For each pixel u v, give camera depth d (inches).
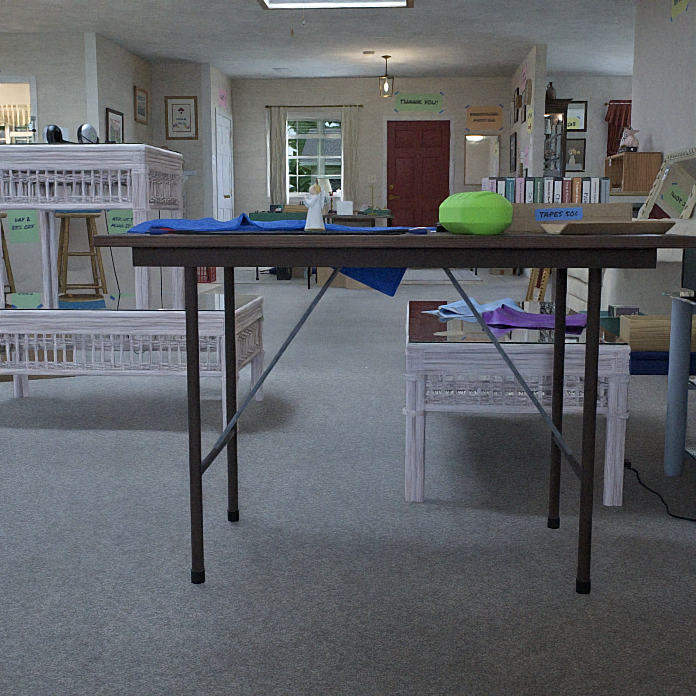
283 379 163.28
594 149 504.40
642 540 83.06
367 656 61.34
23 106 515.75
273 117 509.45
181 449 114.99
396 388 154.92
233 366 86.16
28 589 72.25
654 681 58.07
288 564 77.39
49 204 121.98
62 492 97.30
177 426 127.36
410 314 118.17
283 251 67.78
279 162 512.92
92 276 283.39
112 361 123.53
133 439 120.06
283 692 56.74
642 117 318.22
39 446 116.46
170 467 106.86
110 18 351.68
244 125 515.14
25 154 120.91
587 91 500.37
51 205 121.88
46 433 123.32
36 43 380.16
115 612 68.09
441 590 72.06
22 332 123.39
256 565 77.17
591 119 502.29
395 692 56.74
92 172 121.16
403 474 104.01
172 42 401.23
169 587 72.64
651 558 78.74
